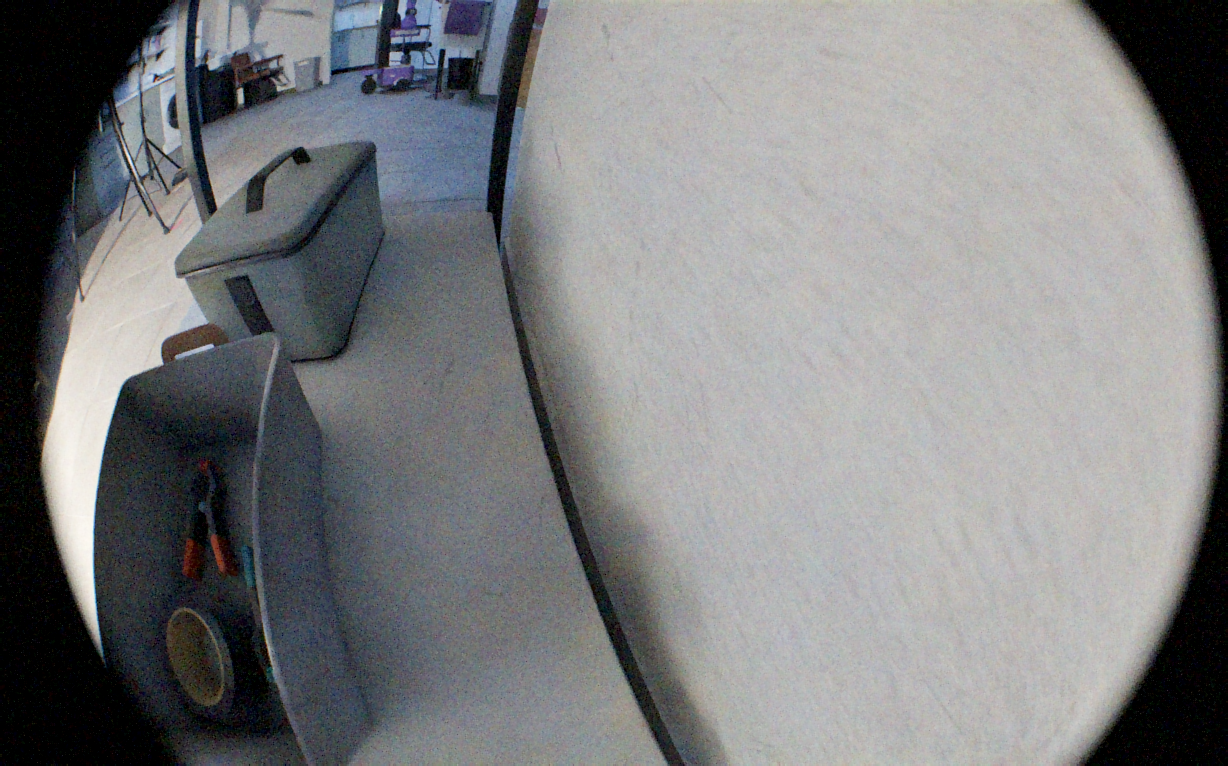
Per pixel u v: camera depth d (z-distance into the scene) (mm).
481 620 208
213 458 171
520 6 278
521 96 1823
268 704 82
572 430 406
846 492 105
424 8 2198
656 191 186
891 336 86
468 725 152
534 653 205
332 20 1634
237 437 190
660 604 254
